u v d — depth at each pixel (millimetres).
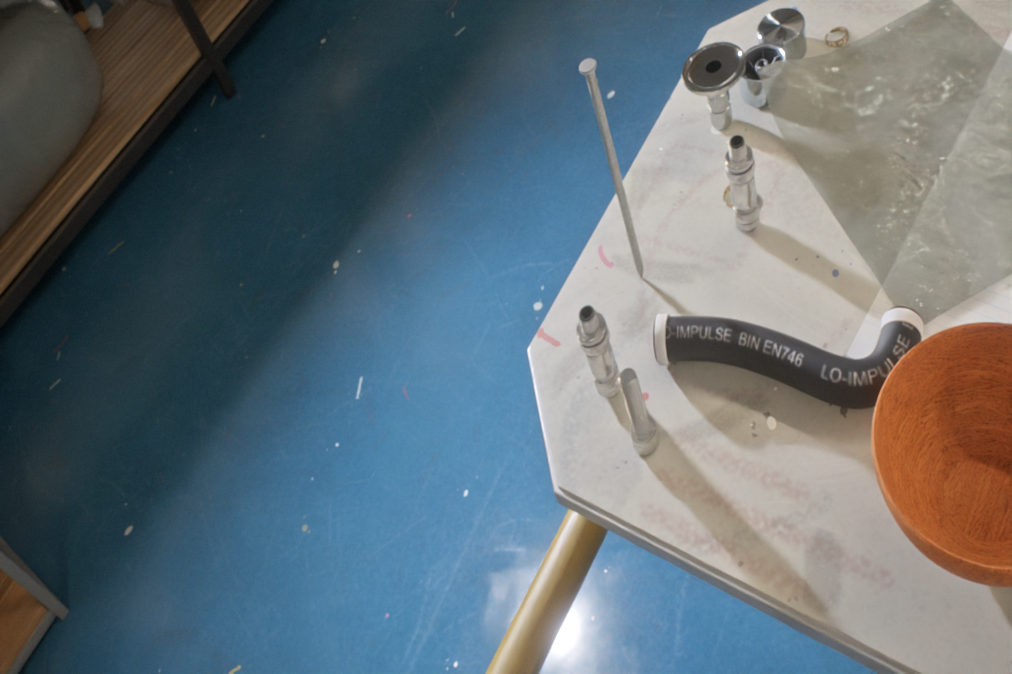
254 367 2125
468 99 2421
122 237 2707
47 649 1862
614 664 1402
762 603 468
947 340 452
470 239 2094
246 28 2941
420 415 1845
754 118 670
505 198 2131
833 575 459
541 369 609
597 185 2038
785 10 694
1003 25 631
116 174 2671
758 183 632
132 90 2888
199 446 2041
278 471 1904
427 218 2197
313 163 2529
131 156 2700
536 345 623
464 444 1760
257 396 2063
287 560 1759
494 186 2171
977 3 653
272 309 2224
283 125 2714
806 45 689
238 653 1676
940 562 397
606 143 547
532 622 759
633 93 2177
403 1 2875
